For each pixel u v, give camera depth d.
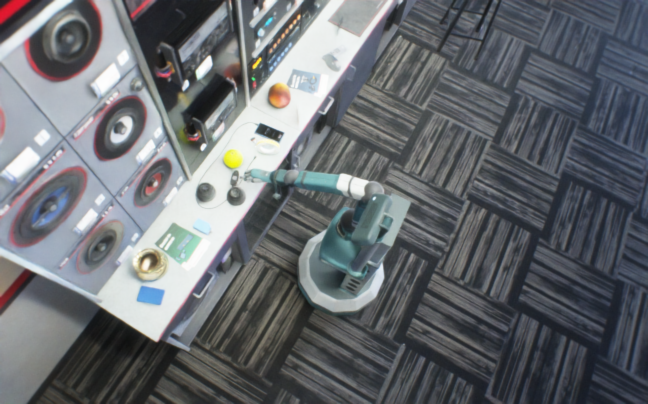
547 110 3.748
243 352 2.741
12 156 1.133
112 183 1.607
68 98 1.209
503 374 2.825
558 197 3.404
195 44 1.547
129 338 2.714
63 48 1.089
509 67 3.910
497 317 2.975
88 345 2.676
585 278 3.148
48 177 1.290
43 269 1.440
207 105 1.934
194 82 1.781
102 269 1.853
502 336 2.925
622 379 2.880
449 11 3.847
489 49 3.978
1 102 1.027
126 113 1.466
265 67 2.368
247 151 2.303
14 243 1.295
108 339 2.700
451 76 3.806
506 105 3.730
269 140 2.203
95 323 2.714
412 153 3.447
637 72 4.028
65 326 2.406
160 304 1.941
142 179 1.786
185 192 2.178
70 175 1.374
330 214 3.174
